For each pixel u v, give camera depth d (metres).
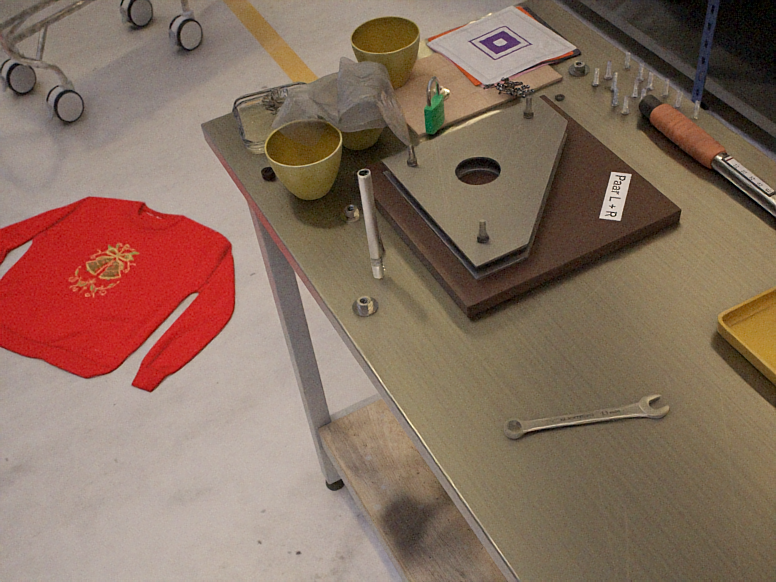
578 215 1.094
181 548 1.956
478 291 1.032
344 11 3.281
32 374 2.321
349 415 1.837
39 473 2.121
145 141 2.906
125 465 2.110
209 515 2.001
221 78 3.089
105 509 2.039
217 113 2.962
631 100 1.255
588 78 1.297
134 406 2.219
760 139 2.602
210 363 2.281
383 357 1.010
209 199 2.689
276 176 1.231
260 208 1.193
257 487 2.034
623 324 1.004
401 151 1.237
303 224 1.163
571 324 1.011
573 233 1.075
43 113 3.067
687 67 2.664
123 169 2.825
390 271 1.094
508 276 1.042
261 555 1.925
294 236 1.151
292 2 3.359
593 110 1.250
